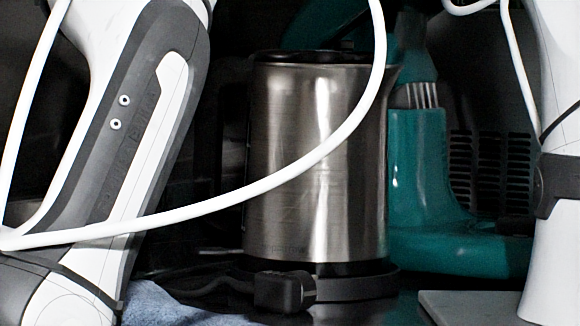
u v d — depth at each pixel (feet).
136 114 2.748
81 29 2.875
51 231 2.619
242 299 4.599
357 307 4.496
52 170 4.761
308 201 4.583
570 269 3.983
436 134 5.395
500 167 5.744
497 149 5.745
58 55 4.753
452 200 5.449
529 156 5.675
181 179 5.136
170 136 2.818
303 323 4.220
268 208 4.637
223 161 5.559
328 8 5.298
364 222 4.634
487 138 5.763
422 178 5.306
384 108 4.683
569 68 3.985
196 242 5.131
